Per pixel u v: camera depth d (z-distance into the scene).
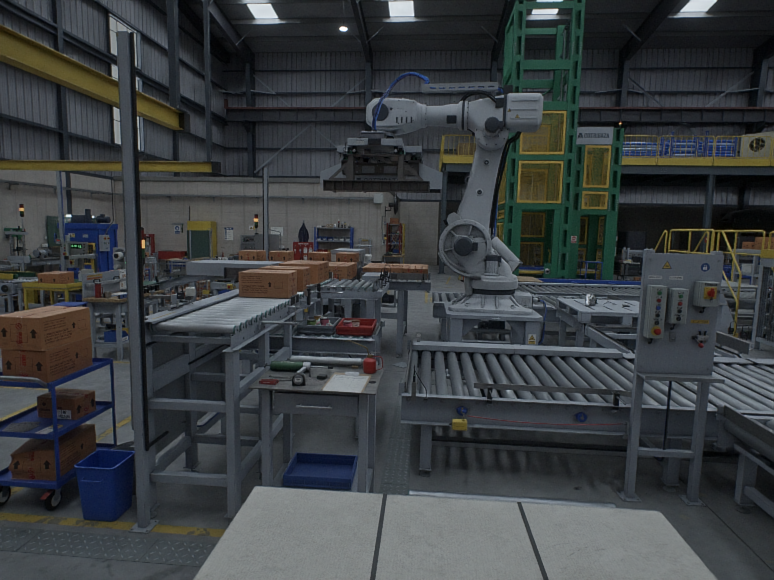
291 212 15.919
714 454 3.457
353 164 5.504
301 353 6.456
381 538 1.239
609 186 16.763
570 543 1.235
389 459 3.692
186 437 3.336
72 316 3.107
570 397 3.497
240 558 1.153
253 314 3.136
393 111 5.938
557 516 1.352
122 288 6.894
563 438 4.149
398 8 20.582
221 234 16.210
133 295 2.628
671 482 3.307
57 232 13.848
